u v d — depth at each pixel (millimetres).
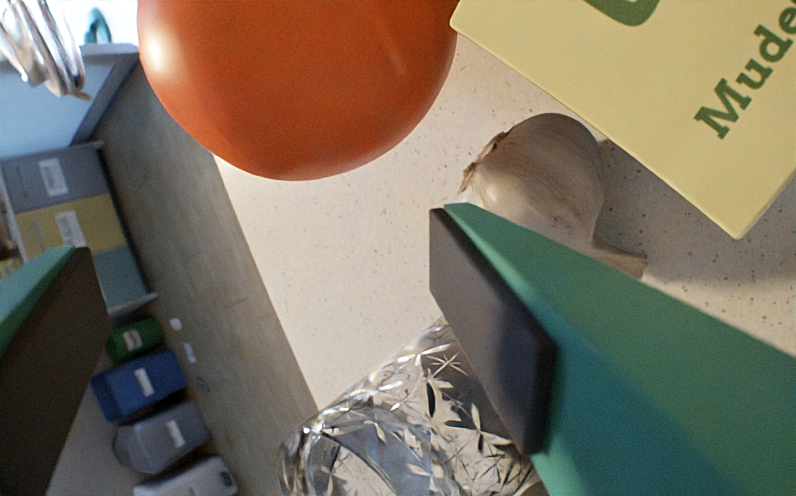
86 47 1793
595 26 89
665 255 186
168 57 129
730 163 81
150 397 2285
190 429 2380
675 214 180
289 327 334
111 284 2235
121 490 2325
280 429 2029
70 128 2307
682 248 182
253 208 326
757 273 167
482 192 167
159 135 2038
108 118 2304
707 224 174
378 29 128
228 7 119
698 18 78
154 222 2236
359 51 128
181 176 2002
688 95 82
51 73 174
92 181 2295
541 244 54
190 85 131
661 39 82
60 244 2114
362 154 156
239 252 1878
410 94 145
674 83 83
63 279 53
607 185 193
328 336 313
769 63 73
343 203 278
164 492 2176
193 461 2492
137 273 2339
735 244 170
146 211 2260
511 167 159
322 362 323
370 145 152
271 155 144
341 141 145
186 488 2256
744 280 170
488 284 51
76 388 51
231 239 1889
